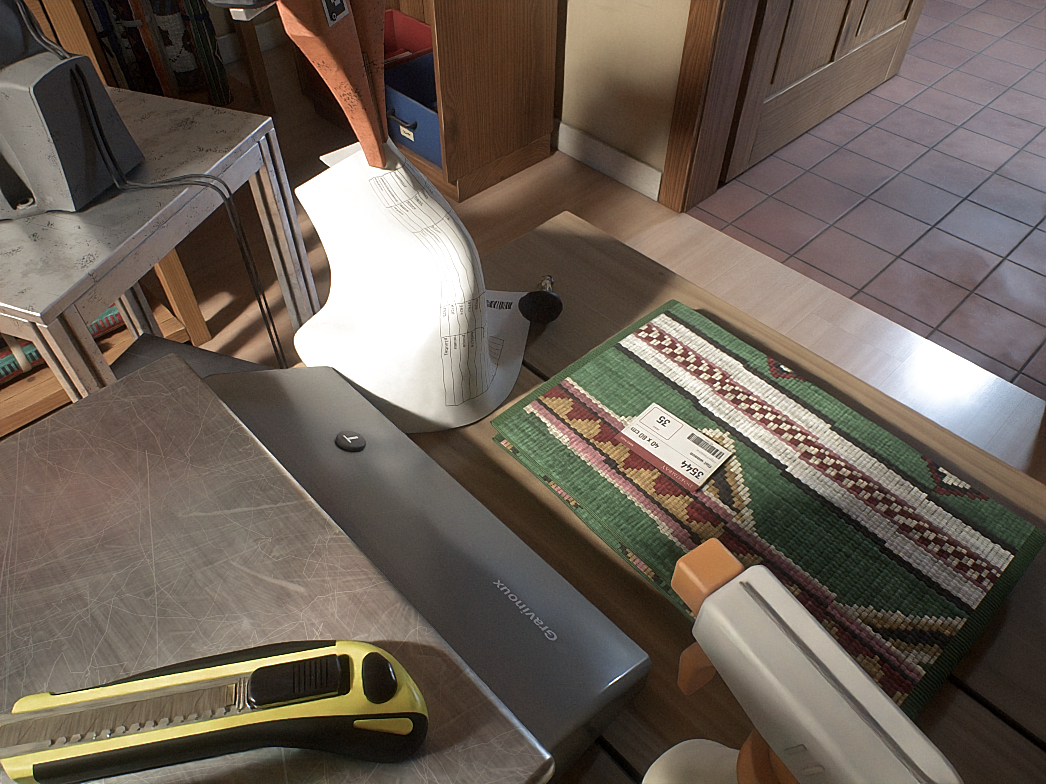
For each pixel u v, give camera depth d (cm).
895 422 54.6
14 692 31.0
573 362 58.7
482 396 54.3
